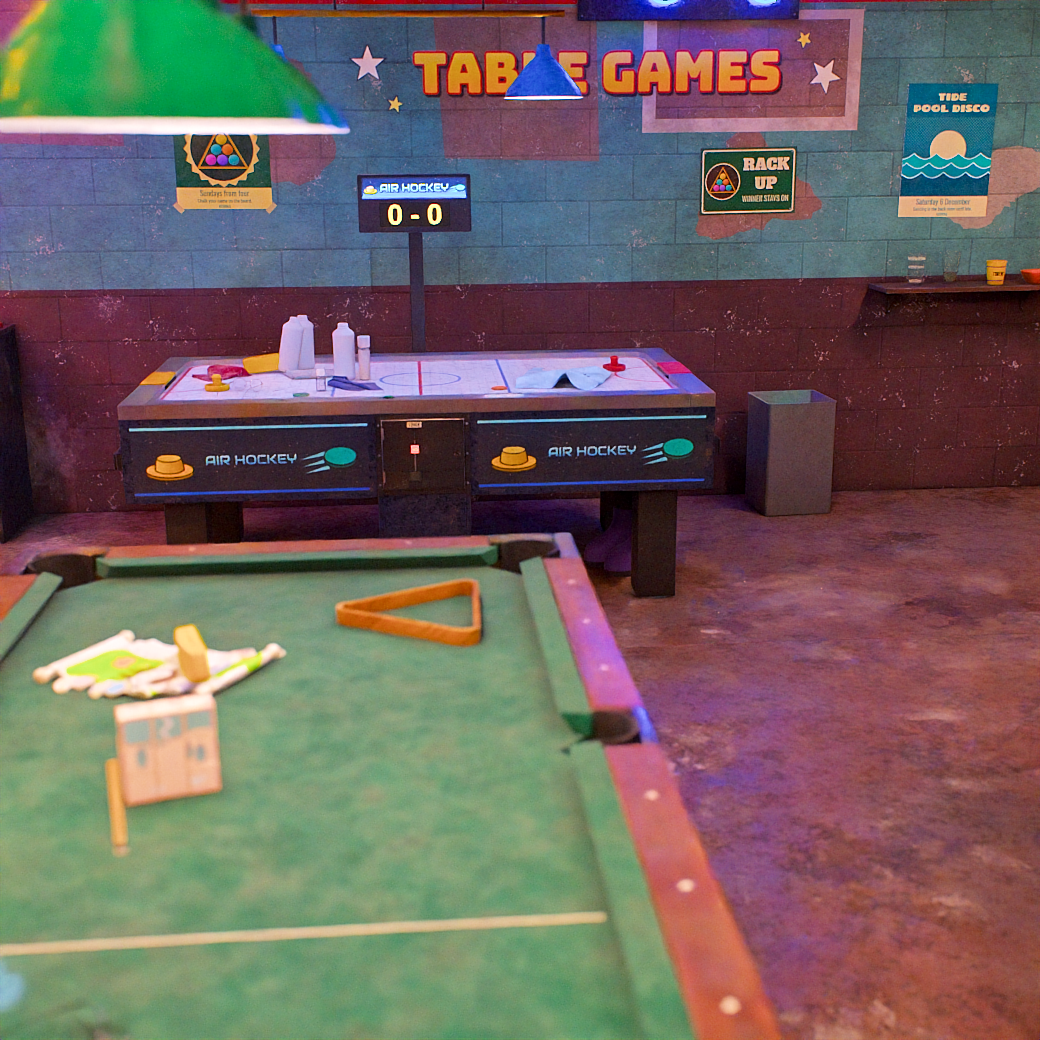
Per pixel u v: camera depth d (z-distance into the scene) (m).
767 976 2.958
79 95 1.264
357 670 2.590
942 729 4.172
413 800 2.080
